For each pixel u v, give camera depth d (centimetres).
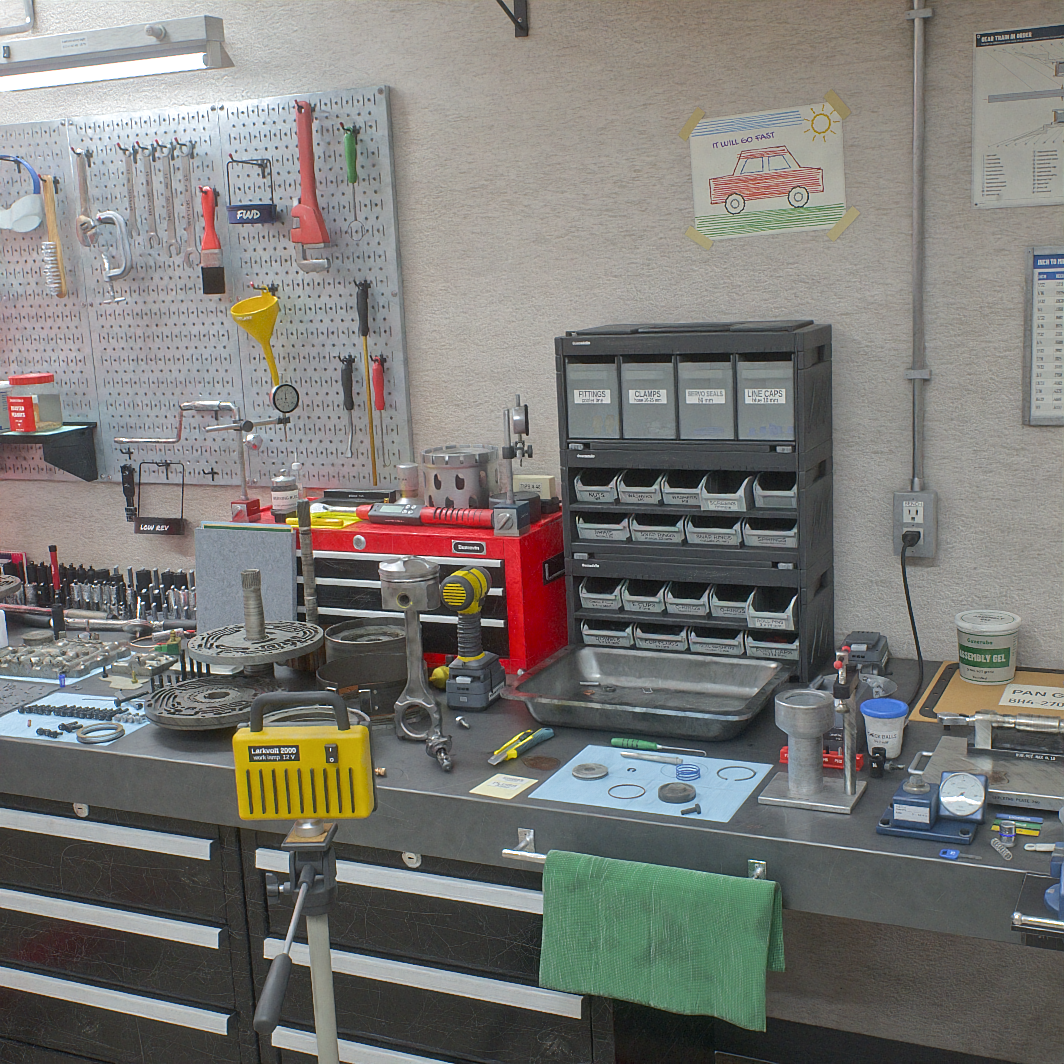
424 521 280.0
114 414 334.0
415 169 291.5
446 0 281.5
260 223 306.1
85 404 339.5
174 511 334.8
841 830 194.0
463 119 285.0
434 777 220.8
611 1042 214.7
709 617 265.1
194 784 233.5
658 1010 231.8
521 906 214.2
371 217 295.7
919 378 256.1
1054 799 194.6
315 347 307.6
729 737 229.2
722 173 265.5
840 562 271.0
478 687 249.8
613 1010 213.9
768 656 263.2
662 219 272.1
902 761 217.7
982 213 248.3
